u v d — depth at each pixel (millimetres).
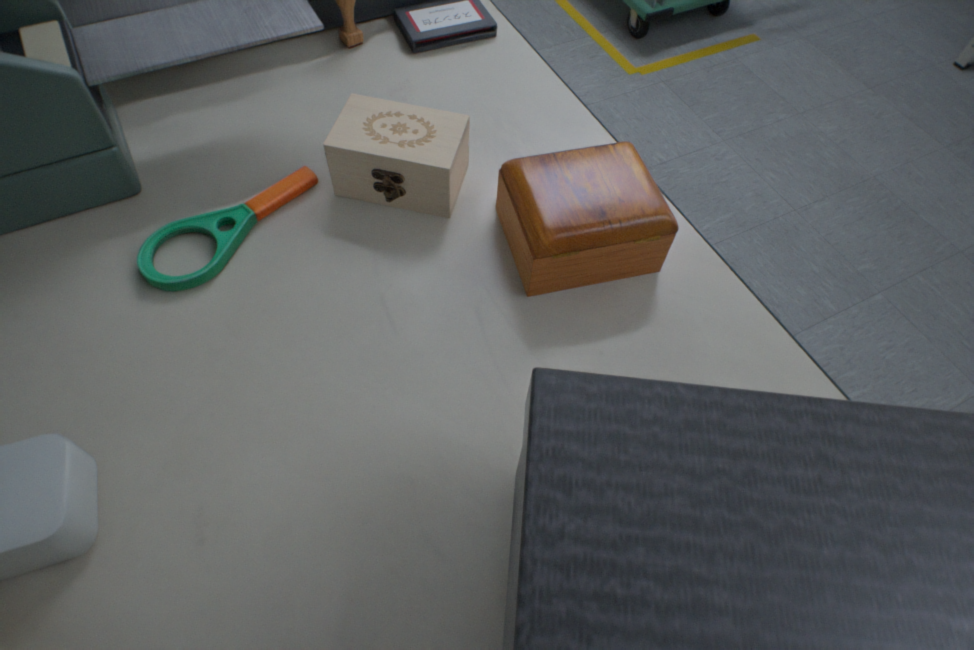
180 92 592
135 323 449
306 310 463
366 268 488
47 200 480
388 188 504
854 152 1923
